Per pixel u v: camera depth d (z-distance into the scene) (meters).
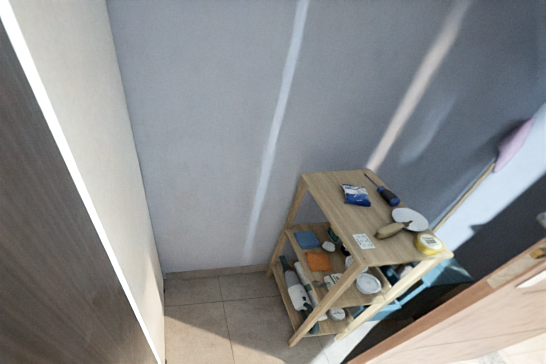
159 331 1.150
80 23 0.401
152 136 0.887
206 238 1.340
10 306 0.160
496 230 1.091
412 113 0.891
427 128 0.941
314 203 1.206
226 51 0.710
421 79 0.801
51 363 0.198
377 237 0.770
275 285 1.549
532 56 0.759
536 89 0.844
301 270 1.386
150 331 0.878
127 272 0.599
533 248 0.448
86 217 0.362
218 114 0.847
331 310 1.239
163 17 0.641
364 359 0.958
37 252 0.207
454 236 1.282
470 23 0.686
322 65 0.754
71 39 0.356
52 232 0.241
